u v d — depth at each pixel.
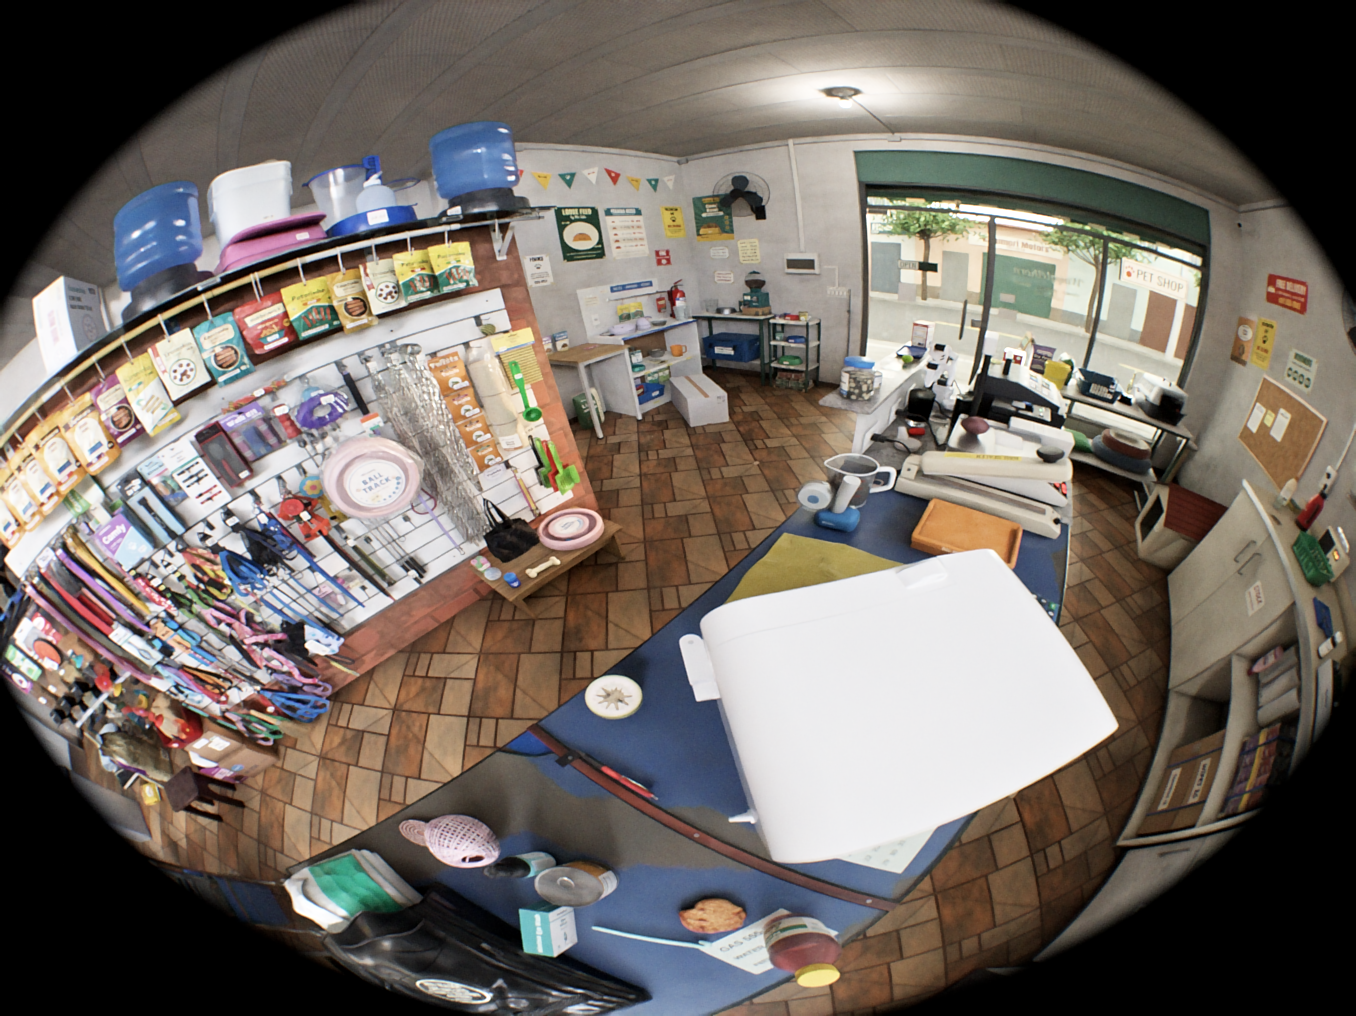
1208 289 0.933
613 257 2.946
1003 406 1.035
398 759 1.034
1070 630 1.240
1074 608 1.331
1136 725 0.712
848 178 2.168
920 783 0.192
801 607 0.349
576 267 2.763
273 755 0.871
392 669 1.436
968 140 1.342
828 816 0.184
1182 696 0.648
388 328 1.017
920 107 1.037
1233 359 1.029
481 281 1.192
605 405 3.672
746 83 1.036
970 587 0.338
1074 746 0.173
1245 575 0.581
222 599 0.807
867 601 0.345
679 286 3.646
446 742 1.135
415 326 1.080
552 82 0.884
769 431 3.051
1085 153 0.832
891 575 0.366
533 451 1.633
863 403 0.967
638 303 3.263
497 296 1.234
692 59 0.754
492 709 1.287
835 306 3.162
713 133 1.988
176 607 0.619
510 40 0.396
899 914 0.374
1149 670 0.900
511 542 1.544
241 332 0.686
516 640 1.595
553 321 2.888
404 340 1.077
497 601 1.801
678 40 0.557
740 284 3.539
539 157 1.932
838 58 0.624
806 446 2.809
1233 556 0.703
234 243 0.426
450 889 0.211
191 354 0.506
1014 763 0.182
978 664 0.269
